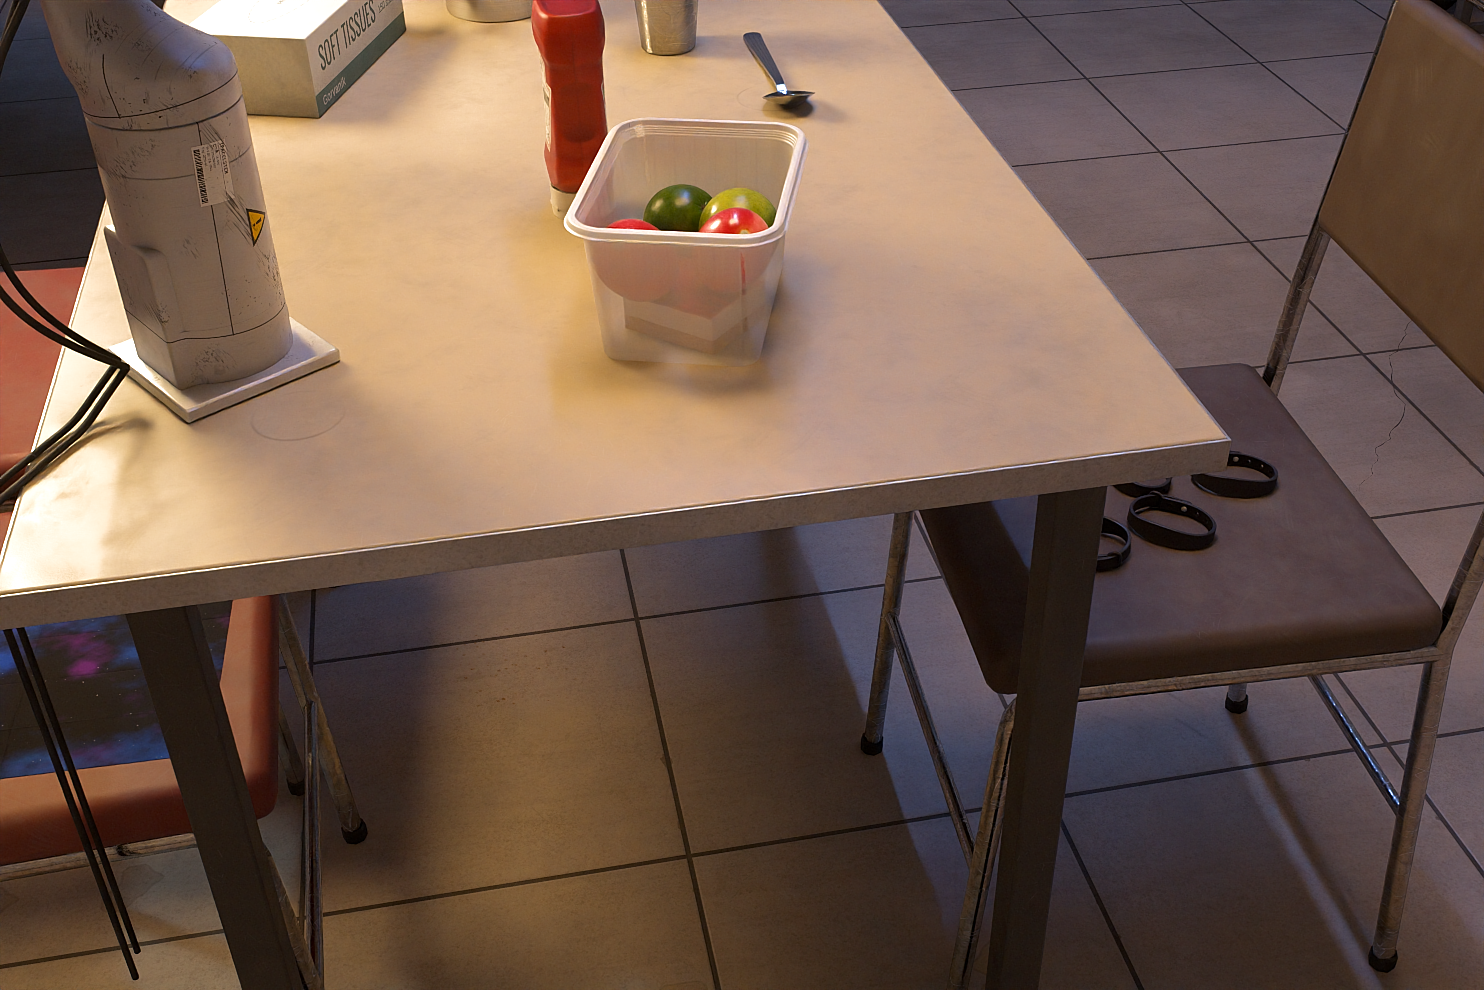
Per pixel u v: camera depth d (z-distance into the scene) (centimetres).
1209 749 182.5
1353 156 143.6
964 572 134.4
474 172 132.1
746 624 201.5
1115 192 301.8
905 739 184.5
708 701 190.2
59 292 176.4
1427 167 132.8
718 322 106.4
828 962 159.3
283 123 141.1
